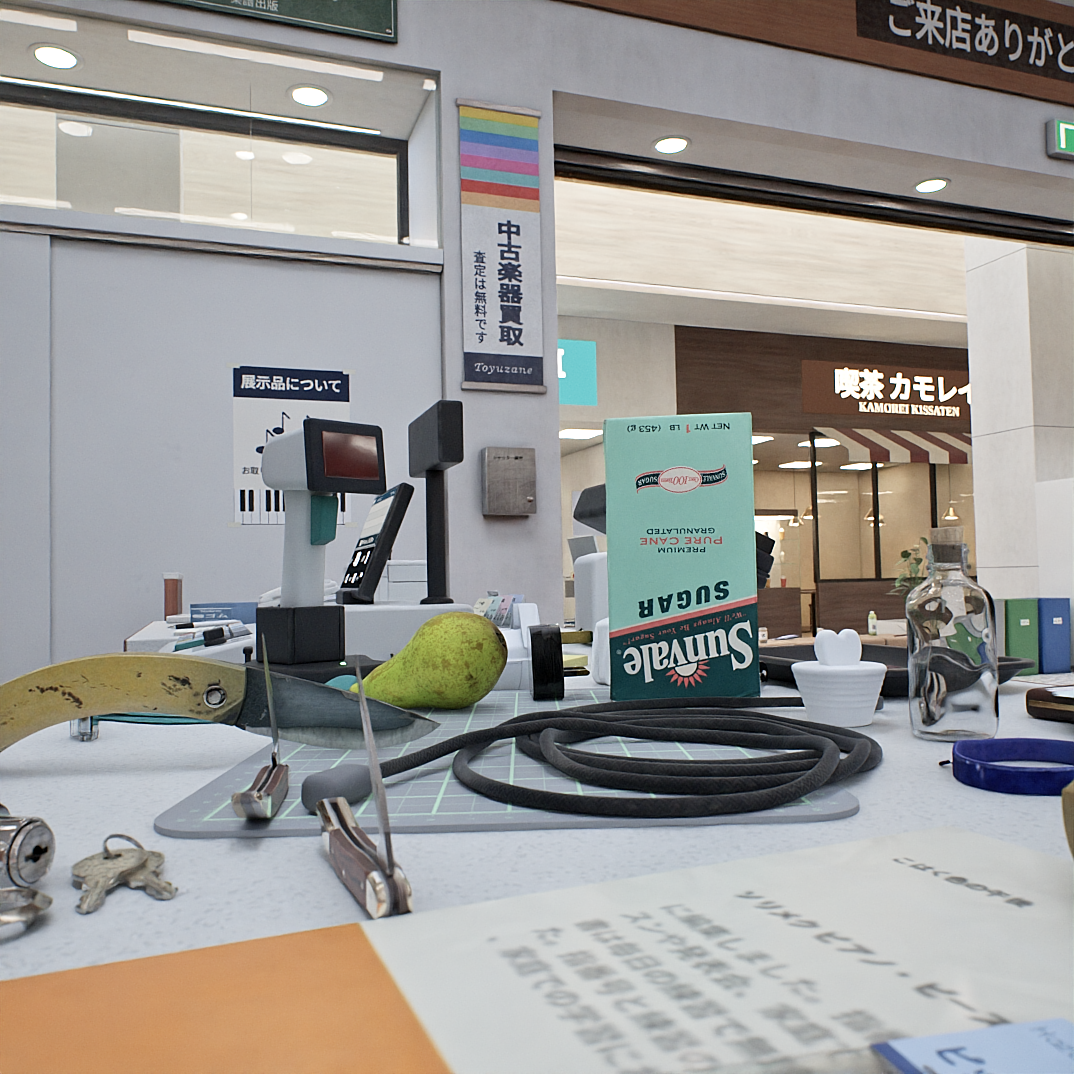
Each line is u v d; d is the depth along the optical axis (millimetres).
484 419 3140
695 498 560
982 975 180
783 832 290
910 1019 163
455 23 3168
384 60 3078
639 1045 155
